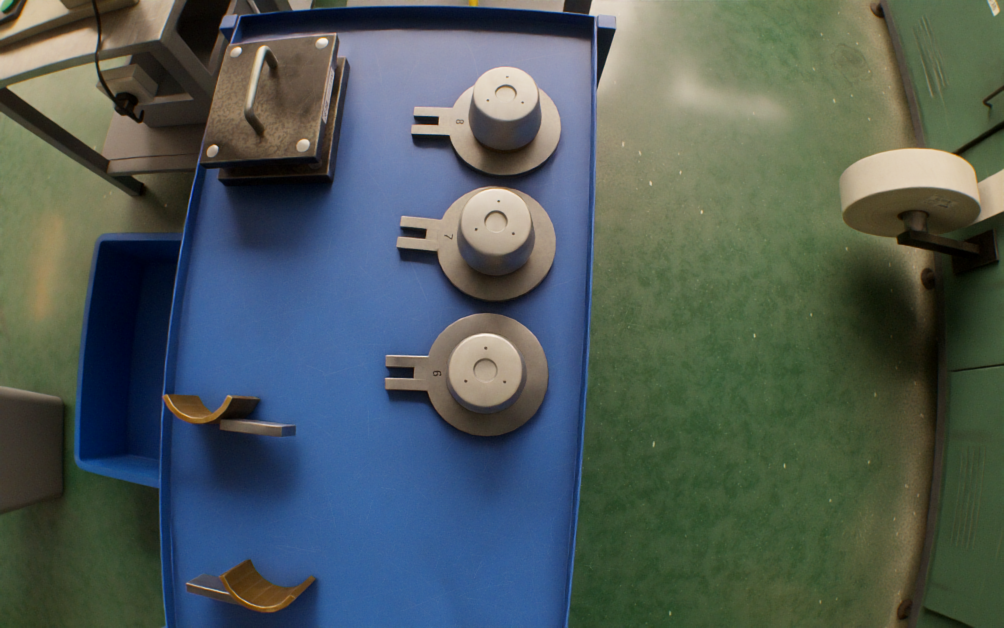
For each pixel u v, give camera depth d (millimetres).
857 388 1458
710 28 1583
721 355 1463
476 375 583
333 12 709
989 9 944
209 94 938
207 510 644
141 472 1220
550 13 705
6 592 1325
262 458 654
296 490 650
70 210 1486
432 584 640
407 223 677
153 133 1308
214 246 683
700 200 1512
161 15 706
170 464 649
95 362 1257
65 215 1484
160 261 1460
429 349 672
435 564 643
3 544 1348
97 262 1239
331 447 657
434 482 655
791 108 1556
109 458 1303
